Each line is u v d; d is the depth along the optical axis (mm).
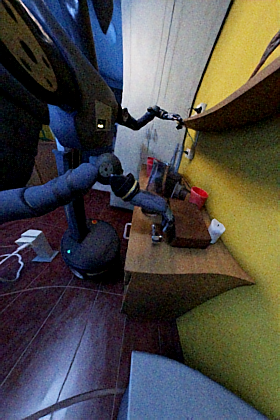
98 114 380
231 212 409
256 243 308
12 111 209
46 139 1412
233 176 424
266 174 316
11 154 215
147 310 561
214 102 640
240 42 598
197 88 942
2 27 197
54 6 2123
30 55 214
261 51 472
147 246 348
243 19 641
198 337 481
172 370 269
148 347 603
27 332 607
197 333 485
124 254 1109
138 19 787
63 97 261
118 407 526
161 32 796
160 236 370
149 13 779
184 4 772
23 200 210
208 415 262
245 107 300
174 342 636
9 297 689
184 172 1098
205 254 345
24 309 653
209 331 431
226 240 405
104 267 711
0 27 196
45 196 215
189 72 861
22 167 230
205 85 806
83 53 333
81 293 705
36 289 704
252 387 342
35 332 605
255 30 541
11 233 978
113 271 917
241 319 338
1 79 197
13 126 212
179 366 274
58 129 354
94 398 527
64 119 327
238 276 296
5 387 545
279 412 312
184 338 566
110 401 528
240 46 587
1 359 577
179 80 879
